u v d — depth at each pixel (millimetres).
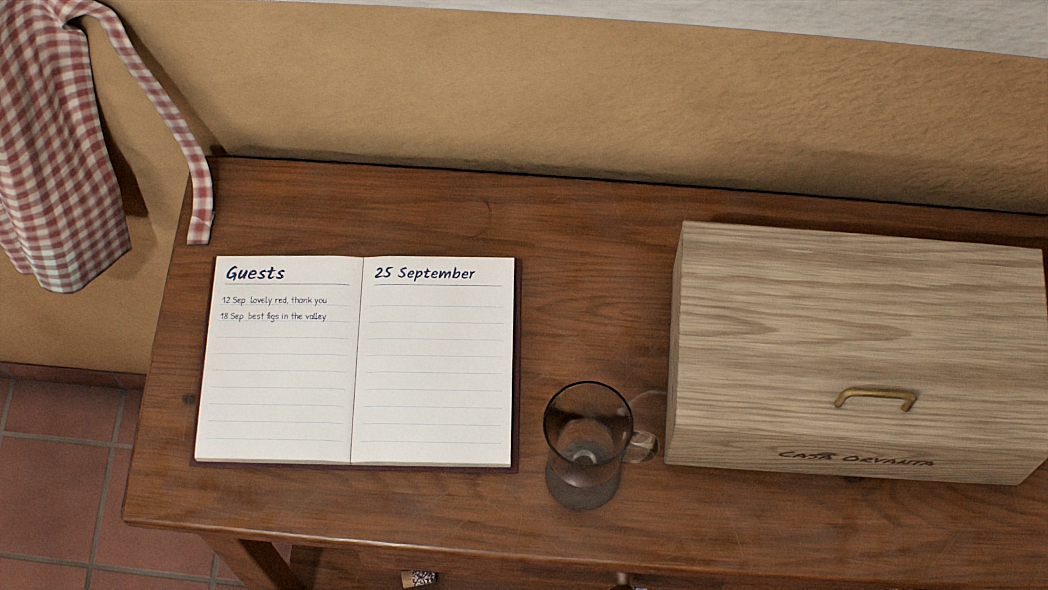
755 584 1294
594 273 1333
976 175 1332
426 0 1154
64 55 1260
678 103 1267
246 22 1201
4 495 2069
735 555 1215
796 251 1219
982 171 1323
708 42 1174
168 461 1256
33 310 1879
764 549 1216
